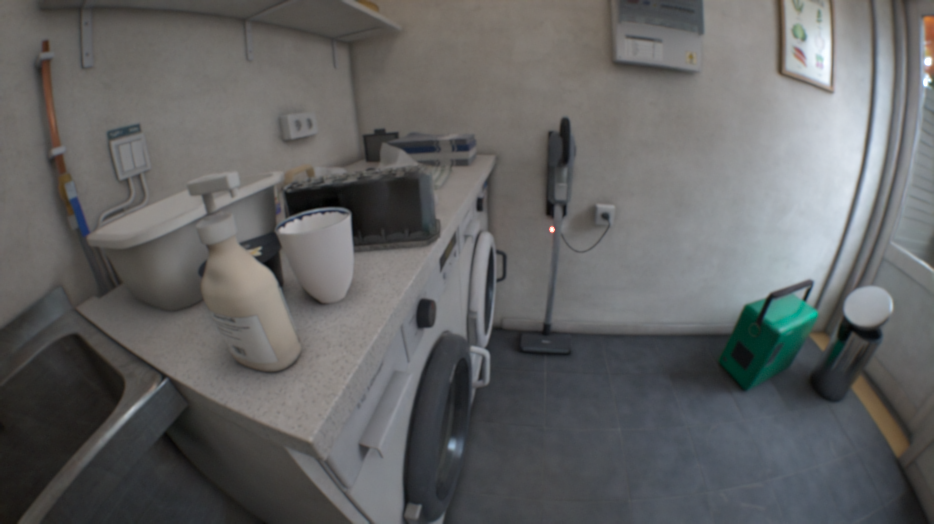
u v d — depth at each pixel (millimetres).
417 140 1030
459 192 712
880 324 552
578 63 1020
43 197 232
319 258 280
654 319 1431
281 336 223
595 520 710
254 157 764
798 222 1017
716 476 722
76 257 307
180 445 429
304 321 294
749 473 679
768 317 929
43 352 194
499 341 1544
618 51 917
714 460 780
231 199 343
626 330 1480
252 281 201
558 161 1071
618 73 1000
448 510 797
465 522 757
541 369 1348
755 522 515
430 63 1131
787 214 1023
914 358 456
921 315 456
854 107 672
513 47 1044
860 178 788
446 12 1023
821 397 809
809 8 572
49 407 182
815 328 1174
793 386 930
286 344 228
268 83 762
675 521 633
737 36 782
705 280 1277
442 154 1032
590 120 1109
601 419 1063
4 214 159
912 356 472
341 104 1164
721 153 1019
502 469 925
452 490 640
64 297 277
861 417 604
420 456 450
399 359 422
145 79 394
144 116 416
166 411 197
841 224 927
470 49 1078
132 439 154
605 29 933
